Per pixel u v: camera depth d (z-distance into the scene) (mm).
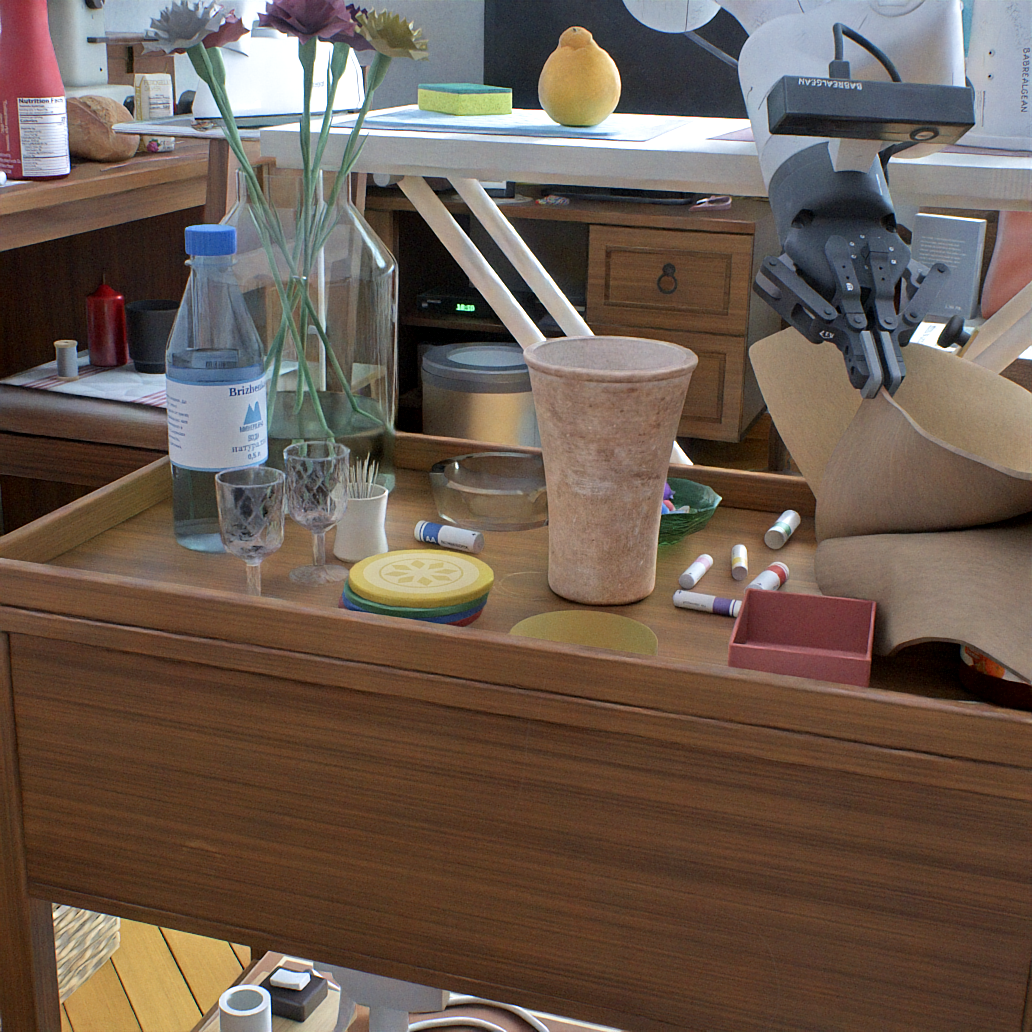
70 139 2077
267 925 1007
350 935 988
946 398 1001
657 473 994
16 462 2114
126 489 1153
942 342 1050
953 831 840
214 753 982
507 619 994
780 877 881
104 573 977
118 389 2139
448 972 972
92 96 2103
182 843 1010
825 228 1033
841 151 1017
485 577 994
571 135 1346
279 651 941
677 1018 928
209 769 986
